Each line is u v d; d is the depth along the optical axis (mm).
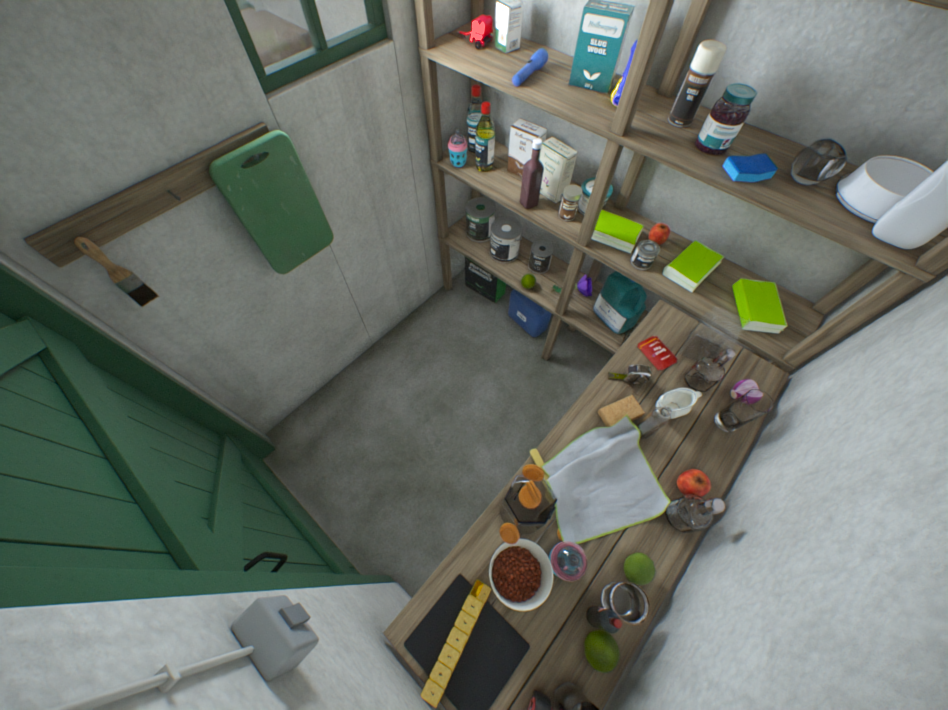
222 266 1250
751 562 706
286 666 438
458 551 922
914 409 607
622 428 1059
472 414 1980
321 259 1542
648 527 946
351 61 1177
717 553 835
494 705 784
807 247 1189
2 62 707
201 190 1056
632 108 986
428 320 2270
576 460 999
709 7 983
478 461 1862
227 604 479
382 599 1157
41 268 917
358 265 1722
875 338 874
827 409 844
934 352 660
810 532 623
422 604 869
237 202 1099
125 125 881
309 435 1928
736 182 950
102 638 303
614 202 1515
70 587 323
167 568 591
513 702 792
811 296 1275
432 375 2091
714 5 975
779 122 1040
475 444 1903
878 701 375
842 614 473
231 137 1050
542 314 2031
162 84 887
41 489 507
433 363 2128
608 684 799
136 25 804
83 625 299
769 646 538
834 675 430
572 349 2169
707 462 1024
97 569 362
